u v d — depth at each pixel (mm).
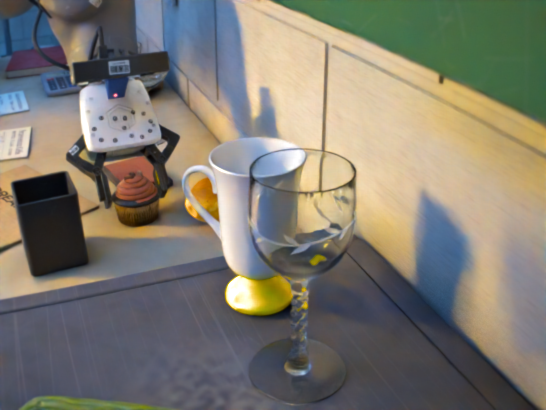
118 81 807
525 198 412
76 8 812
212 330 508
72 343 489
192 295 551
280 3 363
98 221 832
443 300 529
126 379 454
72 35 842
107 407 382
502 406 425
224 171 464
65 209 695
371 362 473
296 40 720
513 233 430
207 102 1124
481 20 205
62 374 456
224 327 512
